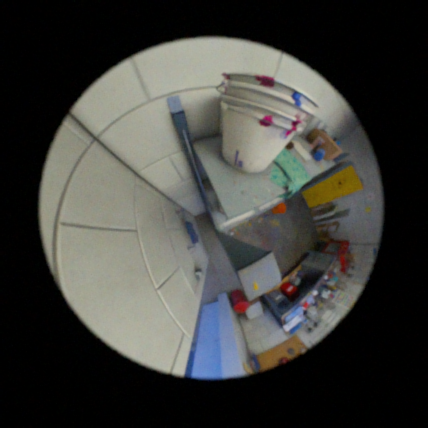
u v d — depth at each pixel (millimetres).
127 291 108
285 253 1479
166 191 616
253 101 70
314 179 1506
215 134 331
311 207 1747
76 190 64
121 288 99
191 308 279
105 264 96
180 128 217
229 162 257
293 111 56
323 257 820
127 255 171
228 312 786
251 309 935
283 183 241
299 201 1816
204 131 300
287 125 79
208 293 1327
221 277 1432
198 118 234
